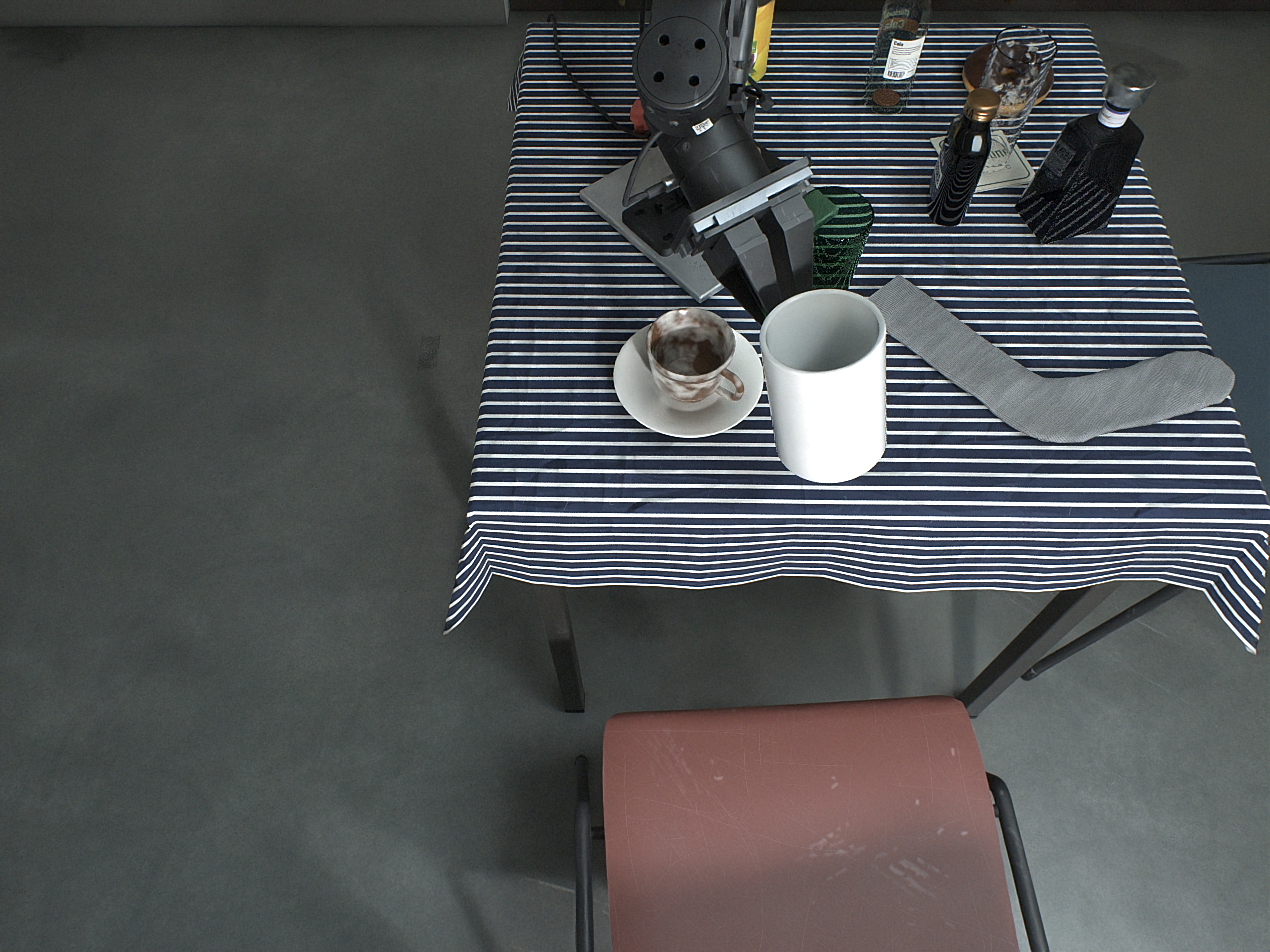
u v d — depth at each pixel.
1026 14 2.396
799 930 0.920
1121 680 1.498
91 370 1.843
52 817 1.409
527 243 0.991
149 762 1.449
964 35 1.164
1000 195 1.019
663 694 1.495
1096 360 0.903
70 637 1.557
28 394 1.815
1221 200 2.046
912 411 0.875
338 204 2.072
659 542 0.859
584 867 0.959
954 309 0.937
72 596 1.595
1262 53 2.304
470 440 1.748
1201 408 0.865
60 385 1.825
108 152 2.169
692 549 0.866
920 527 0.831
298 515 1.670
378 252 1.996
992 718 1.469
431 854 1.376
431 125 2.203
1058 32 1.164
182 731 1.474
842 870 0.943
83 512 1.679
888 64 1.030
